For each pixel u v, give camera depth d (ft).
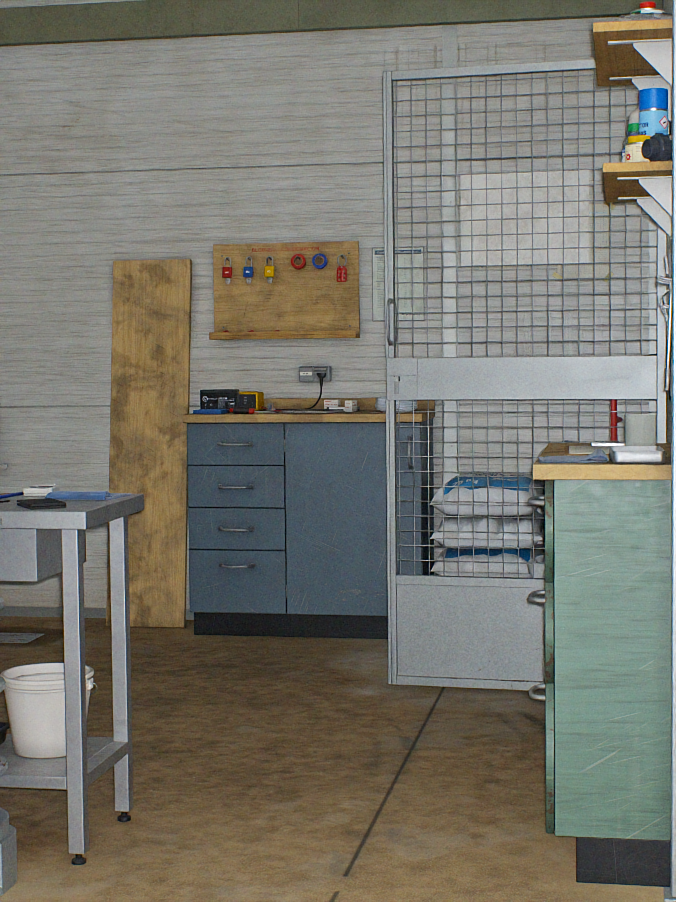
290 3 21.165
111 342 22.354
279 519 20.674
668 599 10.941
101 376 22.412
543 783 13.746
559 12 20.544
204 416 20.685
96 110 22.184
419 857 11.775
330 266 21.624
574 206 16.843
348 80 21.524
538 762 14.447
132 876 11.418
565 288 21.176
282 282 21.757
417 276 21.514
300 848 12.020
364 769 14.272
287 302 21.762
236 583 20.832
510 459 21.449
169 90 21.978
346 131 21.572
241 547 20.790
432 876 11.346
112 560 12.628
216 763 14.538
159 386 21.950
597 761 11.099
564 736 11.129
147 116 22.057
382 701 17.037
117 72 22.095
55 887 11.201
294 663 19.173
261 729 15.832
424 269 21.498
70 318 22.441
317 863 11.663
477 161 21.280
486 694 17.326
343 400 21.753
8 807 13.197
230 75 21.811
